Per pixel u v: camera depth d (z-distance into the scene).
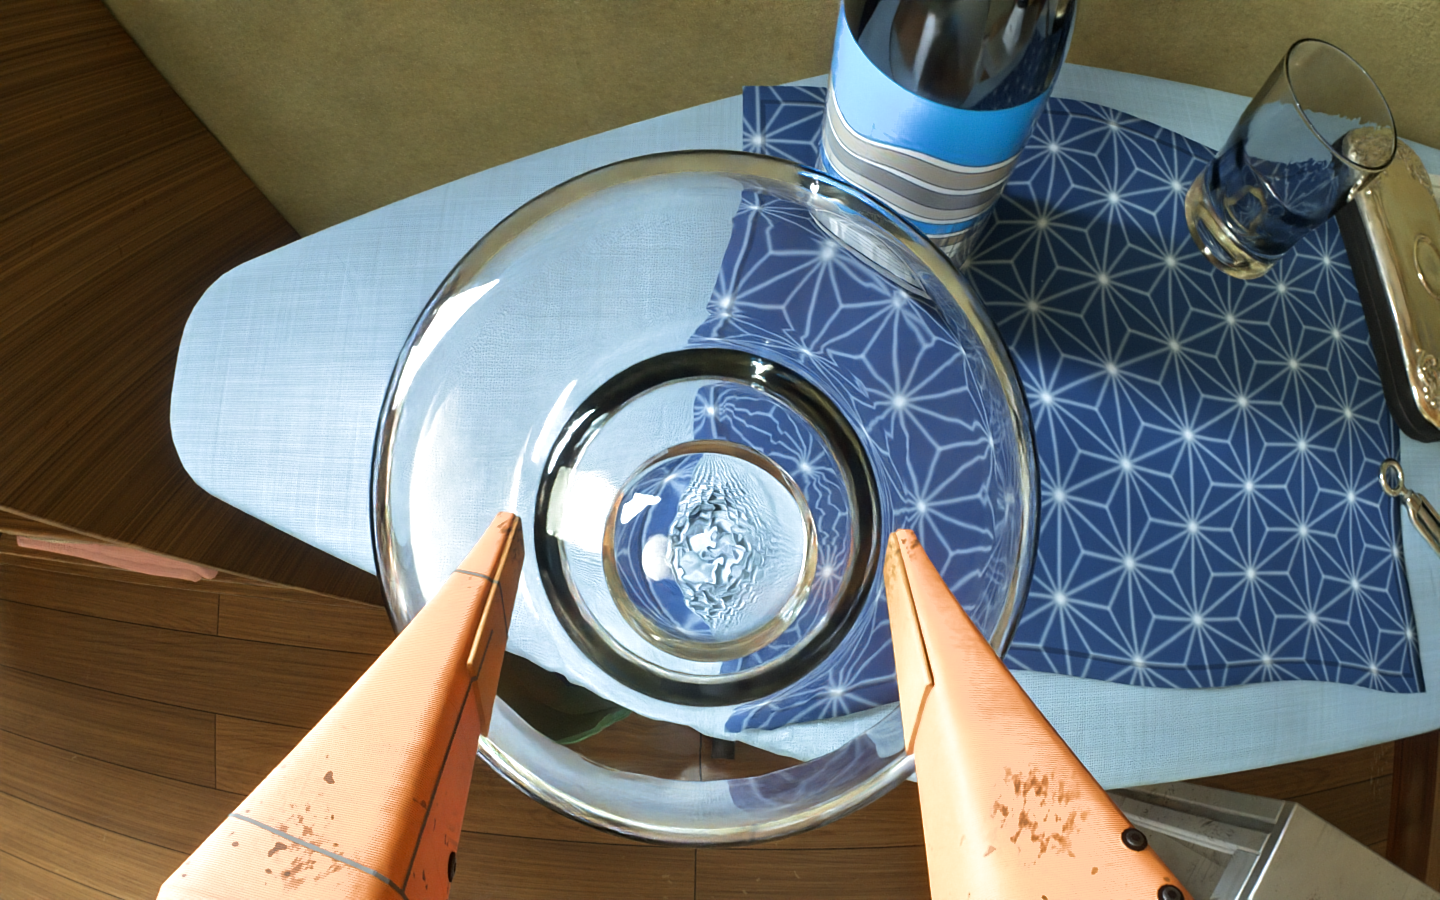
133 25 0.452
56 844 1.041
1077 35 0.489
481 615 0.153
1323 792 1.054
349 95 0.566
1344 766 1.061
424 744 0.124
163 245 0.540
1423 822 1.030
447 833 0.126
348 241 0.400
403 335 0.389
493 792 1.080
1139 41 0.484
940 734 0.135
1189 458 0.373
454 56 0.534
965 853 0.115
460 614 0.150
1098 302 0.390
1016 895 0.104
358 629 1.125
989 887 0.107
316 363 0.387
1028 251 0.395
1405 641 0.351
